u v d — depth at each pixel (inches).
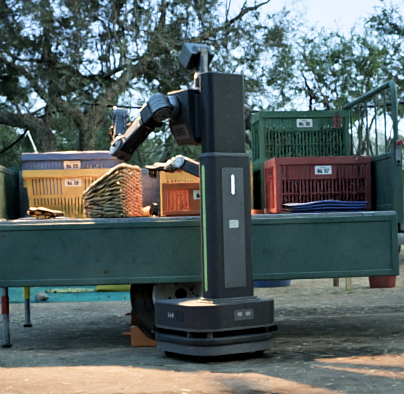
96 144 1102.59
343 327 211.11
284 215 189.00
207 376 149.56
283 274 186.24
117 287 340.43
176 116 171.18
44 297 304.24
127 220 186.78
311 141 224.16
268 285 346.12
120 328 221.98
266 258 186.47
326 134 223.92
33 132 785.69
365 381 139.37
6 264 182.86
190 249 185.62
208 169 165.84
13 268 182.88
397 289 316.73
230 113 168.61
